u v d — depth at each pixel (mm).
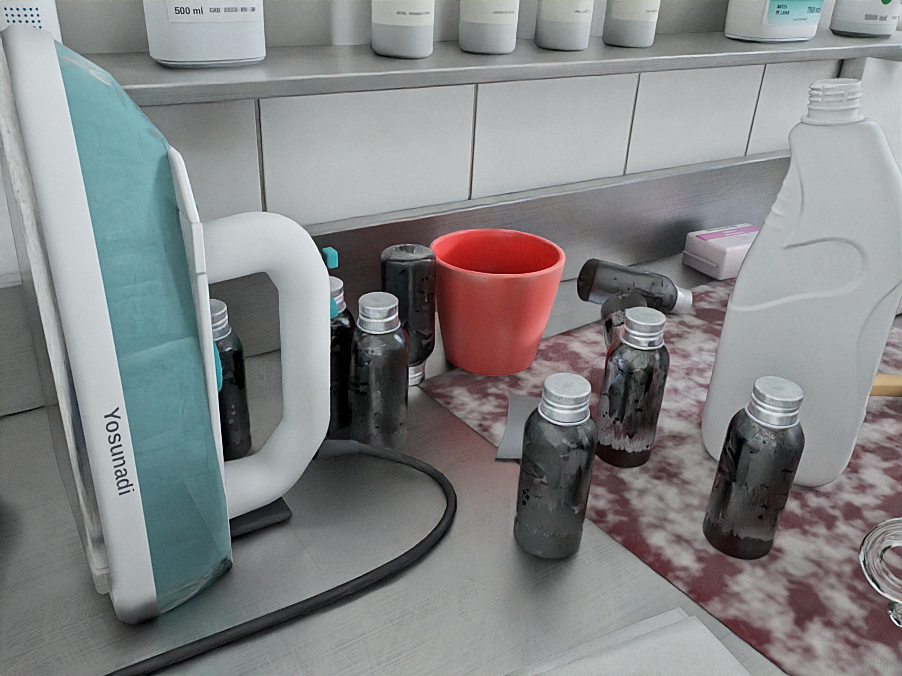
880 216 423
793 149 439
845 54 742
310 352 432
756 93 883
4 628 386
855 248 437
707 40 728
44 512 462
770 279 461
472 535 461
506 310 583
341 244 639
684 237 886
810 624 411
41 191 312
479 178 717
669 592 428
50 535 445
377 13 529
